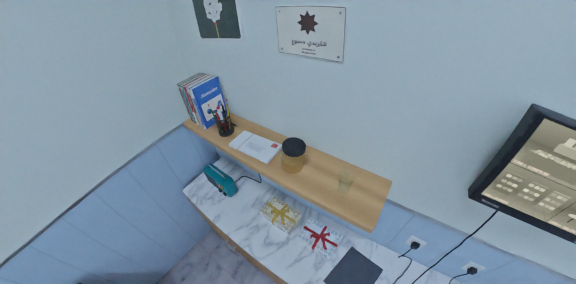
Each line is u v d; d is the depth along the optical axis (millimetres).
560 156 213
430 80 404
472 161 428
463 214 526
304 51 574
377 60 463
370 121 585
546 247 348
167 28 919
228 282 1462
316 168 734
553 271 348
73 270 758
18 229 498
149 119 1036
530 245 387
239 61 788
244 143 849
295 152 654
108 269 977
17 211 493
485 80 316
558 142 209
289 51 606
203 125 961
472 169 438
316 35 517
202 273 1514
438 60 366
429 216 632
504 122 326
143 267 1250
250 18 619
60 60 541
